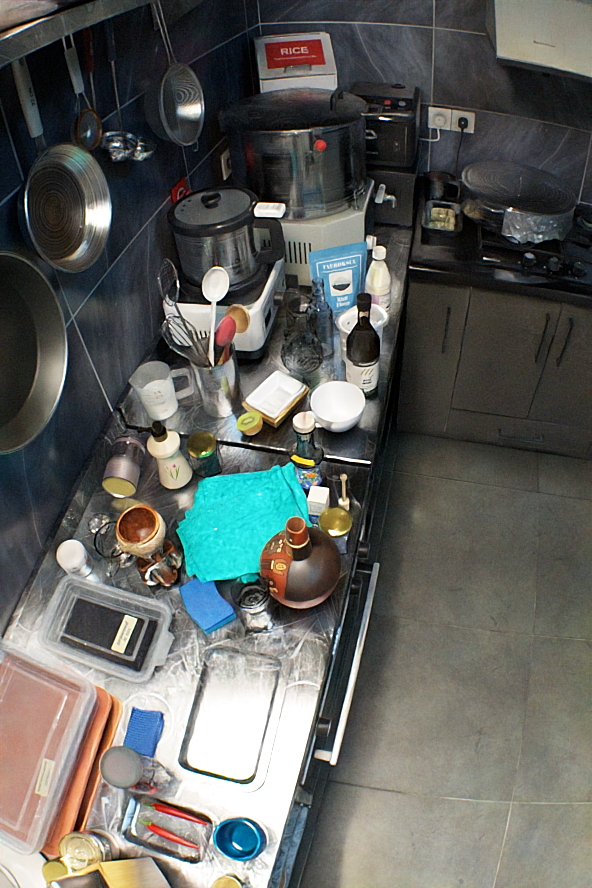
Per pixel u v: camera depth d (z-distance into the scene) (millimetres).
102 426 1211
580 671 1631
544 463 2190
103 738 826
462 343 1817
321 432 1243
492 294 1635
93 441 1181
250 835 720
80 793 712
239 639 956
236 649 929
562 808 1332
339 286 1388
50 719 795
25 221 698
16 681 837
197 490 1151
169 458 1100
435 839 1333
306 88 1416
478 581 1894
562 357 1699
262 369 1376
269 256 1284
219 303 1275
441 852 1301
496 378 1894
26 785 713
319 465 1085
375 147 1582
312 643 945
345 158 1312
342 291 1398
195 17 1182
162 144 1220
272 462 1199
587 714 1528
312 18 1561
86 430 1147
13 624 915
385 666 1728
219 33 1344
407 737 1566
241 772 799
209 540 1050
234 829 727
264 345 1387
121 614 978
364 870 1287
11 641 899
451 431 2162
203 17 1223
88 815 735
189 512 1120
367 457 1193
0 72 643
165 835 710
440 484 2165
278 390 1295
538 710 1568
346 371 1276
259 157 1288
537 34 1074
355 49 1628
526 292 1554
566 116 1603
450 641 1763
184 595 986
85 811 735
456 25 1463
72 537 1101
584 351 1693
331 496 1137
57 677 845
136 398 1313
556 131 1662
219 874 679
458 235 1712
